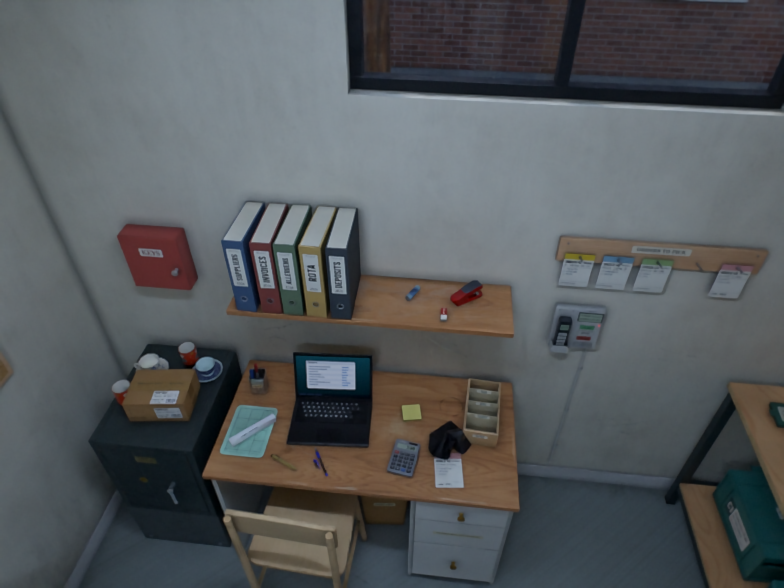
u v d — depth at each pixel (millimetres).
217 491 2280
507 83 1721
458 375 2540
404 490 2109
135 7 1652
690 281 2065
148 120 1885
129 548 2679
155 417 2250
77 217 2190
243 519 1929
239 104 1812
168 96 1821
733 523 2495
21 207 2044
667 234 1948
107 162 2011
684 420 2568
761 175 1772
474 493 2101
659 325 2218
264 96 1785
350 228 1910
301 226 1920
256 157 1931
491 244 2057
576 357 2384
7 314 2016
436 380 2513
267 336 2513
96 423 2604
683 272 2043
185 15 1651
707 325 2191
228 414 2368
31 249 2110
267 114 1824
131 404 2195
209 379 2415
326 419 2330
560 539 2721
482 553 2335
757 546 2301
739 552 2435
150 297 2434
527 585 2560
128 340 2637
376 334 2428
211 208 2091
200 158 1958
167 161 1981
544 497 2886
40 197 2136
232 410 2384
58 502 2376
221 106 1823
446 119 1768
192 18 1654
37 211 2126
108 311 2522
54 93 1859
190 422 2264
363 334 2436
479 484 2129
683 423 2582
